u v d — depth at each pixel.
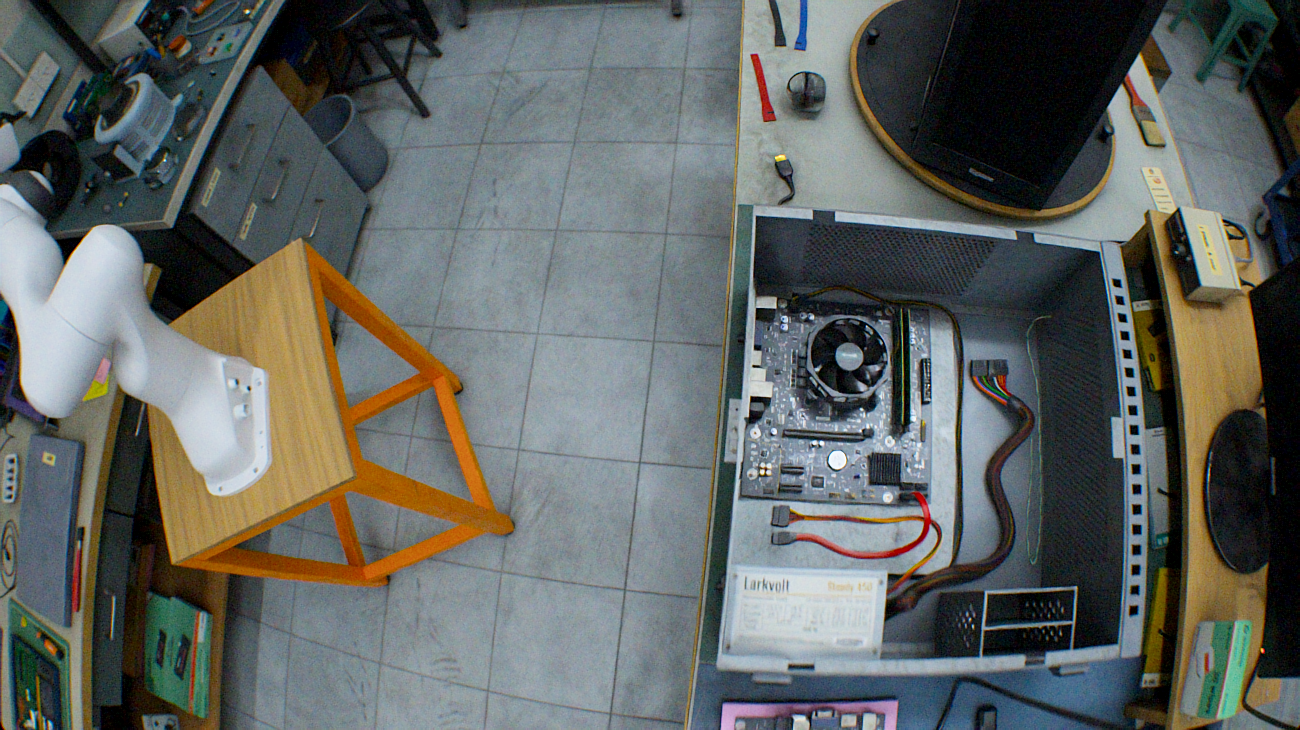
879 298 0.769
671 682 1.382
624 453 1.578
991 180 0.781
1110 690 0.597
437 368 1.510
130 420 1.008
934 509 0.696
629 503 1.536
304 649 1.479
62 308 0.536
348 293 1.114
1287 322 0.458
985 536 0.693
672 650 1.408
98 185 1.121
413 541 1.556
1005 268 0.685
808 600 0.540
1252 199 1.593
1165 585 0.619
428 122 2.010
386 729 1.392
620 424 1.603
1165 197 0.811
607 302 1.714
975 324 0.781
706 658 0.690
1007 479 0.712
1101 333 0.585
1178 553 0.639
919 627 0.669
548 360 1.679
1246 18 1.413
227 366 0.830
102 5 1.206
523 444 1.612
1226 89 1.762
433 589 1.510
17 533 0.864
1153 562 0.643
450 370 1.701
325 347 0.925
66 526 0.829
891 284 0.768
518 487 1.577
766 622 0.538
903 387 0.731
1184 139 1.701
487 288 1.770
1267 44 1.593
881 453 0.705
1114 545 0.508
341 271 1.764
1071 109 0.601
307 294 0.939
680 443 1.571
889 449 0.717
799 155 0.896
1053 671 0.483
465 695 1.412
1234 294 0.587
